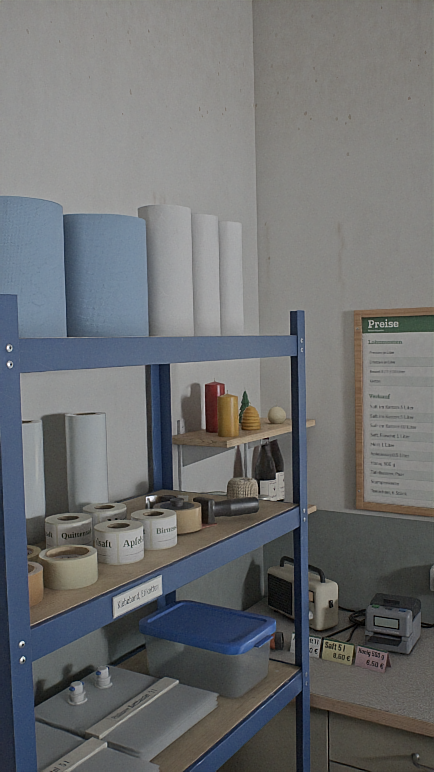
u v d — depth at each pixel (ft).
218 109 7.699
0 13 5.198
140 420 6.636
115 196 6.306
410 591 7.708
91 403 6.078
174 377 7.077
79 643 5.976
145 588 4.201
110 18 6.216
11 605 3.345
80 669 5.987
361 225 7.764
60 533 4.682
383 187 7.613
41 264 3.733
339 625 7.635
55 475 5.732
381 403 7.733
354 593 8.047
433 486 7.490
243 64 8.132
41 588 3.840
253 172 8.345
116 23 6.284
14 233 3.641
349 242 7.846
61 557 4.276
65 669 5.838
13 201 3.631
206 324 5.154
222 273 5.466
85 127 5.974
